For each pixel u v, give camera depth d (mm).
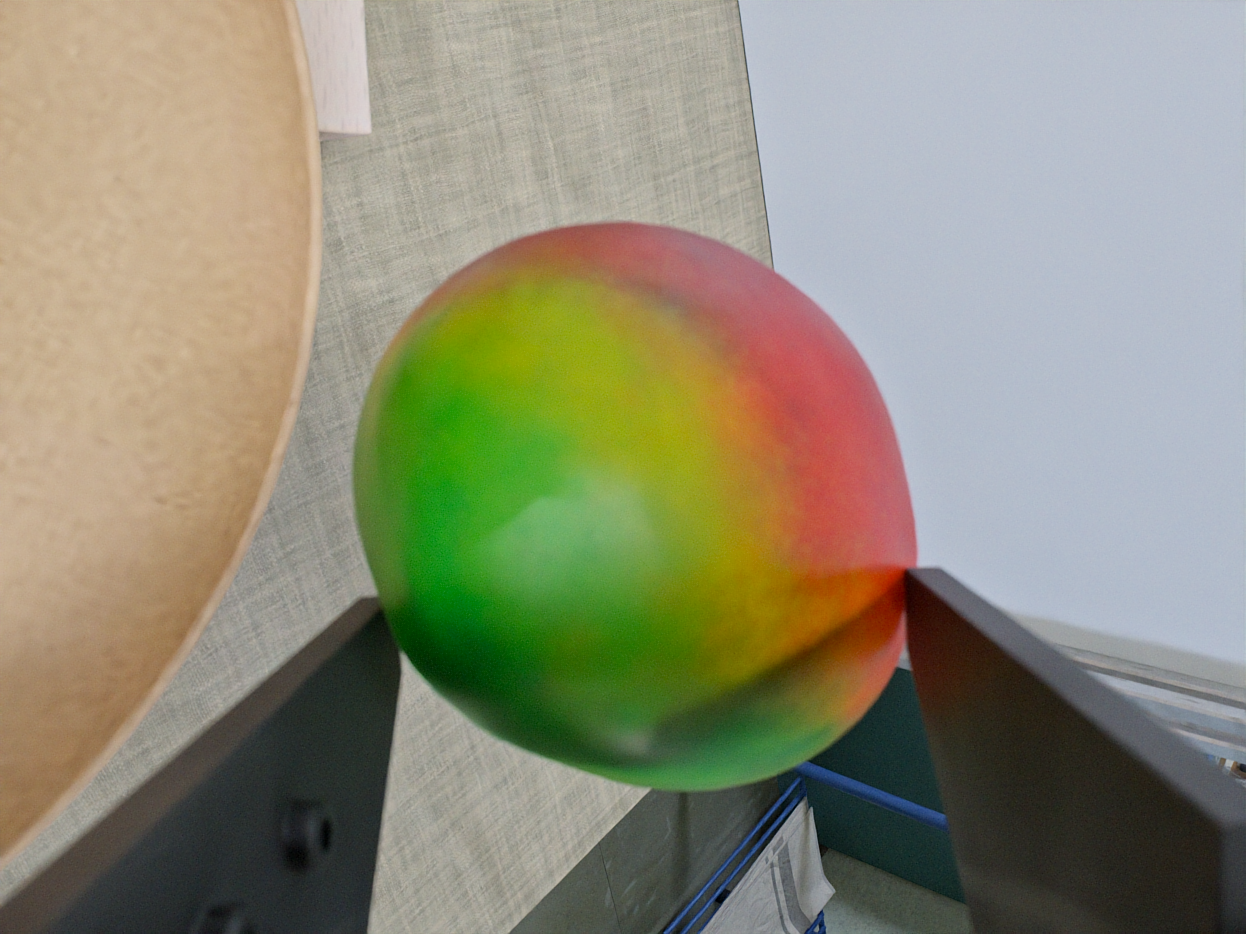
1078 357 378
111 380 204
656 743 106
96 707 191
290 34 193
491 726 107
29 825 177
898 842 2019
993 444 415
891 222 402
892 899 2033
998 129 361
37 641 194
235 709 89
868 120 390
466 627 97
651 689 101
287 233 205
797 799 1732
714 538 101
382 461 103
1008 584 439
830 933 1987
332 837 92
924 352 417
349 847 106
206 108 202
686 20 382
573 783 392
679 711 105
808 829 1754
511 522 95
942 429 427
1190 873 62
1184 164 329
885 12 368
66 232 198
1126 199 345
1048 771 85
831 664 117
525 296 106
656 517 98
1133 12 320
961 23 354
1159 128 329
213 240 207
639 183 374
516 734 106
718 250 127
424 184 304
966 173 375
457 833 350
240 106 202
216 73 200
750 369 110
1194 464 368
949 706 113
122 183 201
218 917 72
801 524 109
